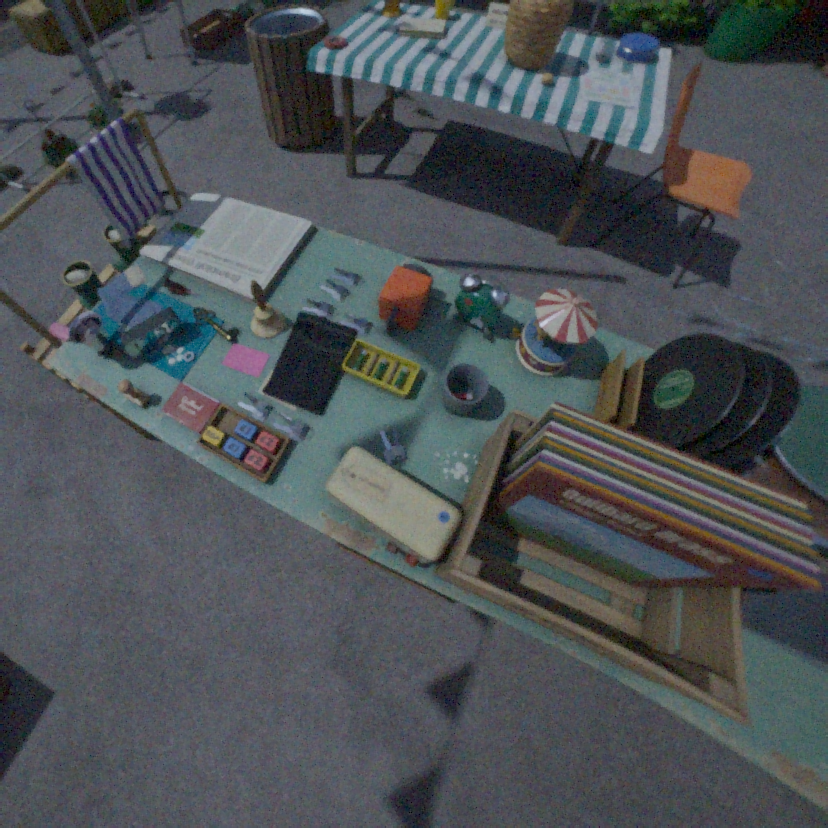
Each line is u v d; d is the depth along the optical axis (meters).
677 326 1.782
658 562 0.522
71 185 2.594
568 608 0.641
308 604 1.326
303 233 1.110
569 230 1.970
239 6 3.800
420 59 1.688
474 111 2.731
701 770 1.053
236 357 0.956
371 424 0.859
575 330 0.757
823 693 0.586
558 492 0.498
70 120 3.058
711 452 0.649
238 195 2.390
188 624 1.304
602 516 0.493
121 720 1.169
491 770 1.067
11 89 3.457
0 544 1.457
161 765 1.112
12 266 2.239
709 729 0.568
